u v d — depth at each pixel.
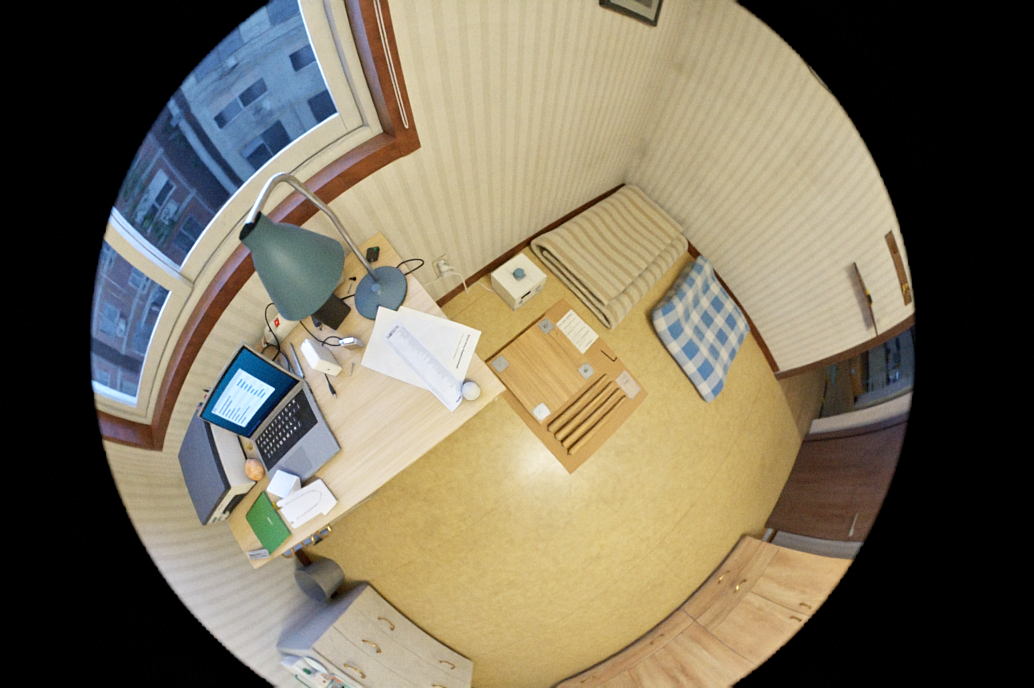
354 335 0.561
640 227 1.425
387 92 0.329
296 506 0.352
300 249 0.220
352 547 0.964
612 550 0.987
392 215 0.671
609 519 1.045
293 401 0.493
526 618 0.854
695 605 0.659
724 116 0.590
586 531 1.030
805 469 0.820
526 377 1.203
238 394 0.373
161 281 0.194
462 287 1.349
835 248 0.402
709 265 1.259
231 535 0.491
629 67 0.542
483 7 0.201
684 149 0.981
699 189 1.099
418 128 0.474
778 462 1.038
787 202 0.595
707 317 1.275
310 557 0.899
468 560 0.984
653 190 1.414
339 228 0.396
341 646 0.325
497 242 1.227
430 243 0.904
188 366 0.340
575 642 0.758
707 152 0.865
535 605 0.888
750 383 1.232
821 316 0.672
